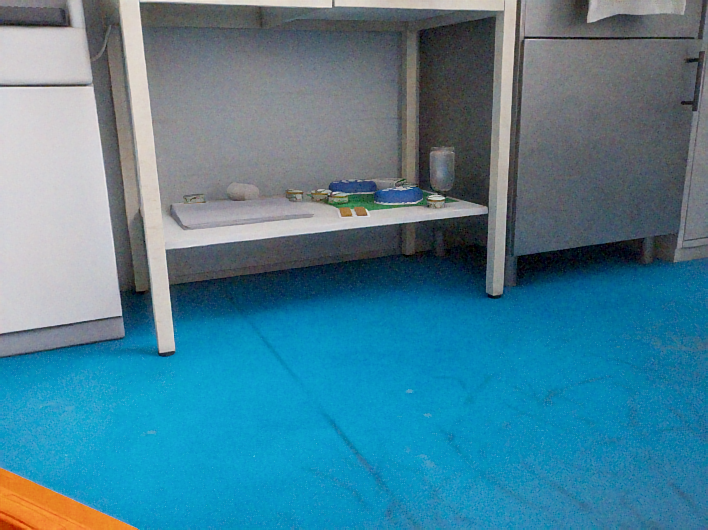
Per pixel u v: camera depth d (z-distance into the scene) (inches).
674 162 65.67
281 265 70.70
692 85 64.15
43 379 45.07
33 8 43.53
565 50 57.12
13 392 43.24
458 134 66.14
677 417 38.26
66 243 48.11
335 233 72.56
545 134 58.40
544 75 56.85
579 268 69.06
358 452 35.16
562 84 57.85
